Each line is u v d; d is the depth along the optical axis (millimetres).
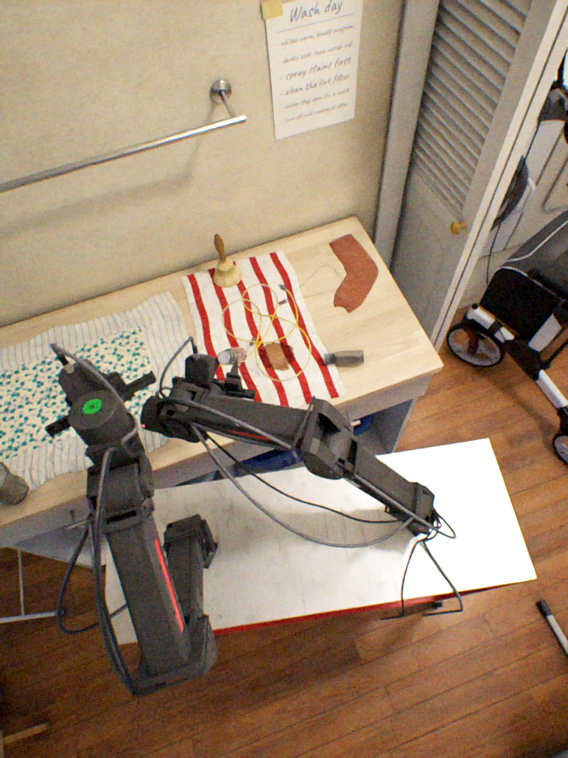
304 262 1373
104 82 912
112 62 889
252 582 971
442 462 1057
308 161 1226
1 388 1245
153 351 1268
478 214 1166
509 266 1679
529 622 1683
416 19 996
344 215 1435
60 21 811
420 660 1651
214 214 1265
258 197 1268
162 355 1261
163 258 1333
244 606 952
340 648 1682
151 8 840
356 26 982
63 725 1630
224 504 1045
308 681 1644
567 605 1699
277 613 943
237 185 1213
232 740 1583
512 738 1540
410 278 1624
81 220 1144
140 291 1362
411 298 1677
